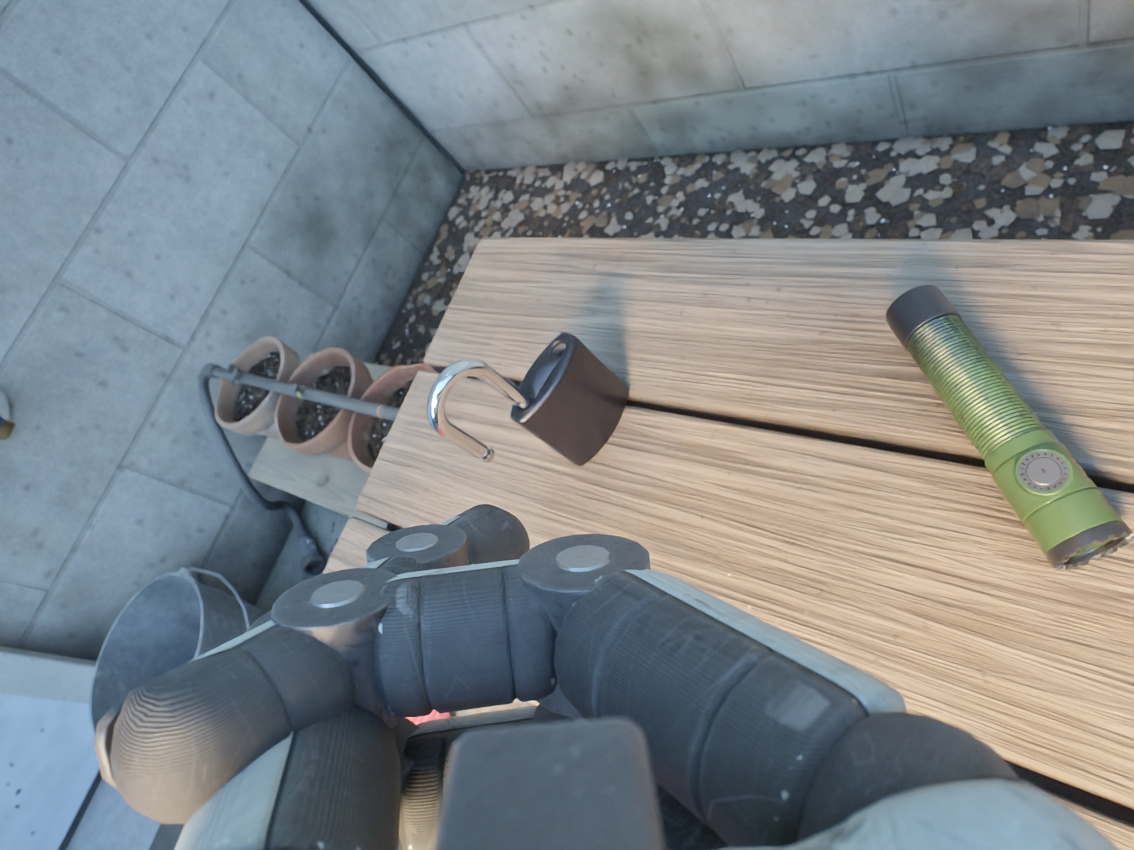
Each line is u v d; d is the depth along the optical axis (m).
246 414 1.084
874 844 0.059
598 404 0.364
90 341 1.068
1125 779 0.224
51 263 1.017
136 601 1.120
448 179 1.542
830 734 0.079
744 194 1.131
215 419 1.189
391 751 0.114
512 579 0.121
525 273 0.471
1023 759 0.239
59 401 1.049
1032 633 0.252
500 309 0.469
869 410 0.315
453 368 0.305
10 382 1.001
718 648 0.094
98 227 1.054
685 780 0.089
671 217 1.190
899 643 0.272
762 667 0.089
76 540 1.094
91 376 1.076
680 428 0.361
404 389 0.921
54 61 0.985
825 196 1.048
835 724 0.080
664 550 0.338
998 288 0.308
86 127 1.024
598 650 0.105
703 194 1.176
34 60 0.968
